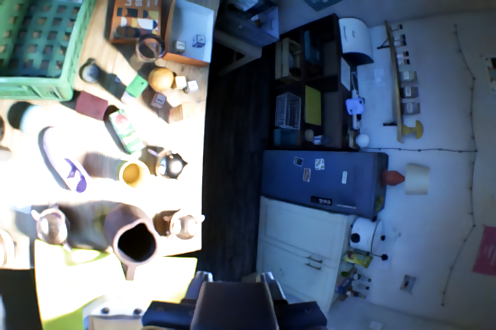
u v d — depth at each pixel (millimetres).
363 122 1478
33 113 287
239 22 907
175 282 576
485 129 784
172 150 509
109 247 463
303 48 1508
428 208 1080
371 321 1065
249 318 62
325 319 82
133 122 510
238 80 1658
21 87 233
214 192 1554
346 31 1250
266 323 60
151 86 514
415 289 1047
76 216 405
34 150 326
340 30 1282
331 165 1310
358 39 1226
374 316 1112
